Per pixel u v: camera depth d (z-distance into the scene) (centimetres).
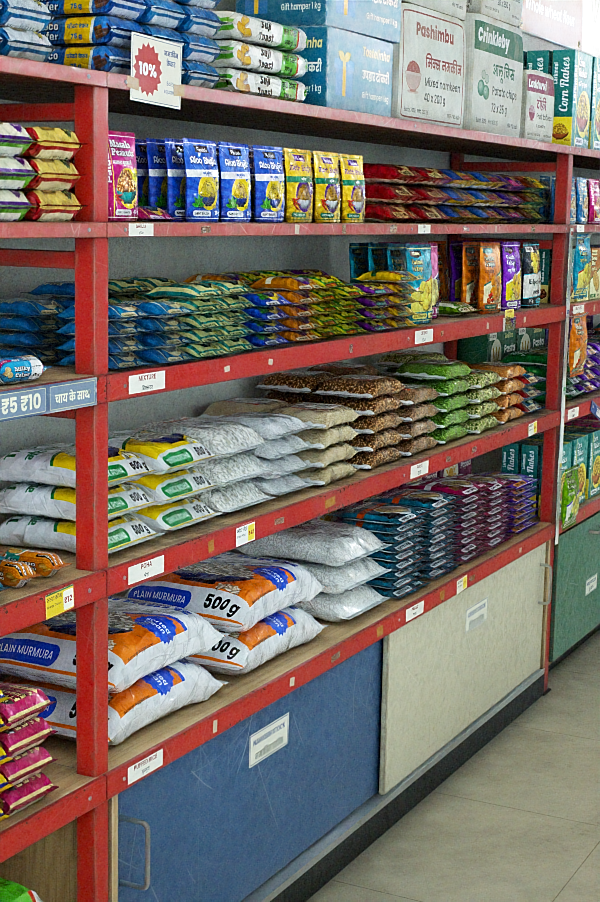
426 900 329.0
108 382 240.0
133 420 318.6
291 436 314.2
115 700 263.7
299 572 320.5
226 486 293.9
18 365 222.4
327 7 304.5
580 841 361.8
